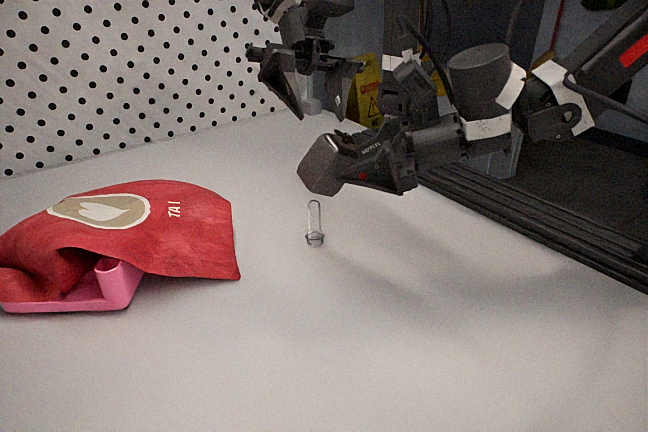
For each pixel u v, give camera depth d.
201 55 1.159
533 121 0.527
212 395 0.545
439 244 0.791
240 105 1.276
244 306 0.671
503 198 0.855
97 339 0.623
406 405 0.529
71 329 0.639
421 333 0.621
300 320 0.645
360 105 3.105
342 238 0.811
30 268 0.670
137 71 1.088
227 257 0.735
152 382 0.563
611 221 2.486
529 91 0.550
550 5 3.306
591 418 0.513
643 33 0.491
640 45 0.498
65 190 0.977
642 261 0.683
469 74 0.504
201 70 1.174
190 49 1.138
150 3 1.047
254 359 0.589
